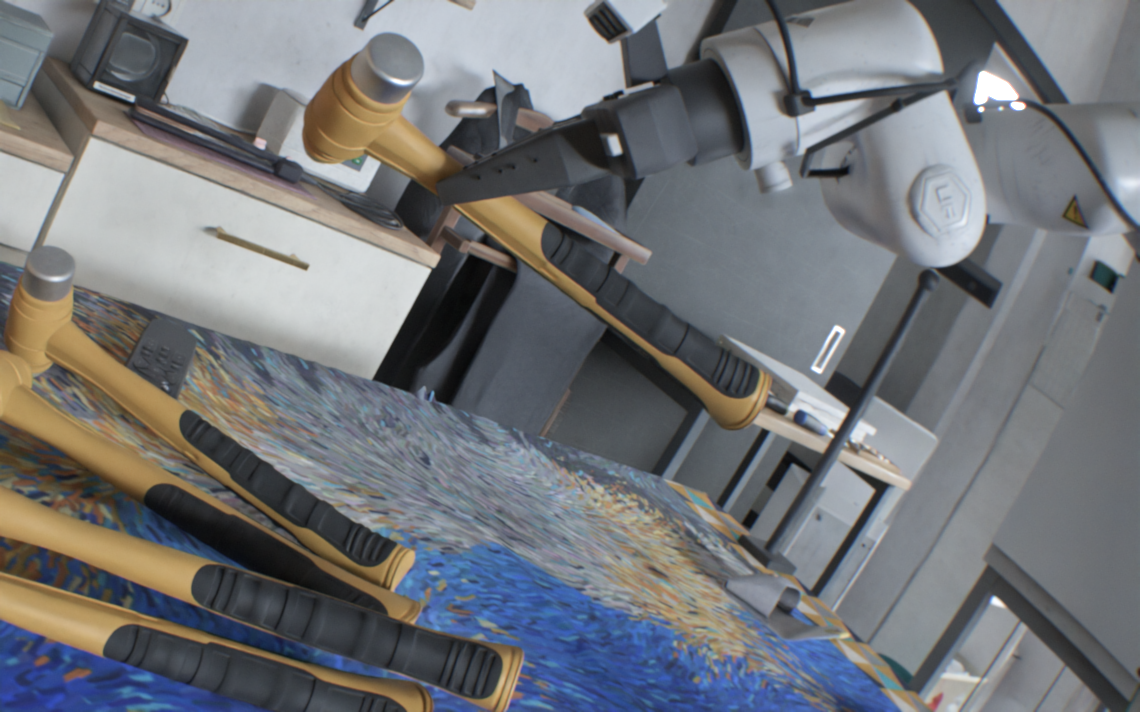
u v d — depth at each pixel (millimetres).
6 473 661
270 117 1988
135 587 619
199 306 1747
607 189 2216
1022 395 3238
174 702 542
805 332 2825
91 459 678
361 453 980
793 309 2766
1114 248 3169
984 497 3288
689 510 1344
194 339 991
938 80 548
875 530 3148
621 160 564
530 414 2112
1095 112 550
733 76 561
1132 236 634
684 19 2321
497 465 1134
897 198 556
